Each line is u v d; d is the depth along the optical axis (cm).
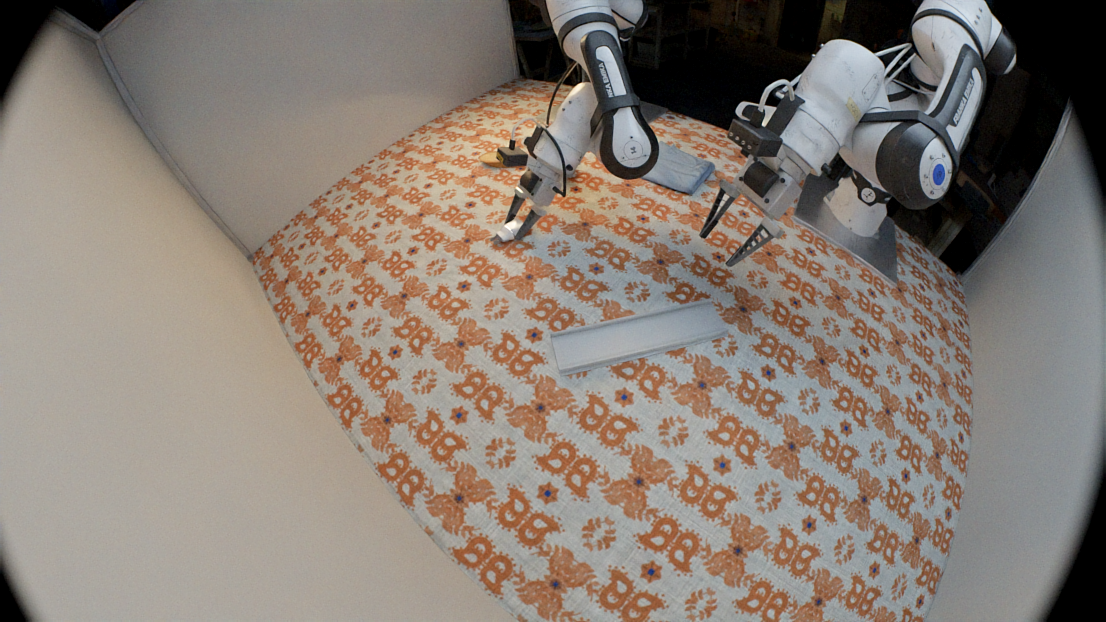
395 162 94.3
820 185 69.2
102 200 14.9
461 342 57.2
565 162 56.3
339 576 19.2
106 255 14.1
